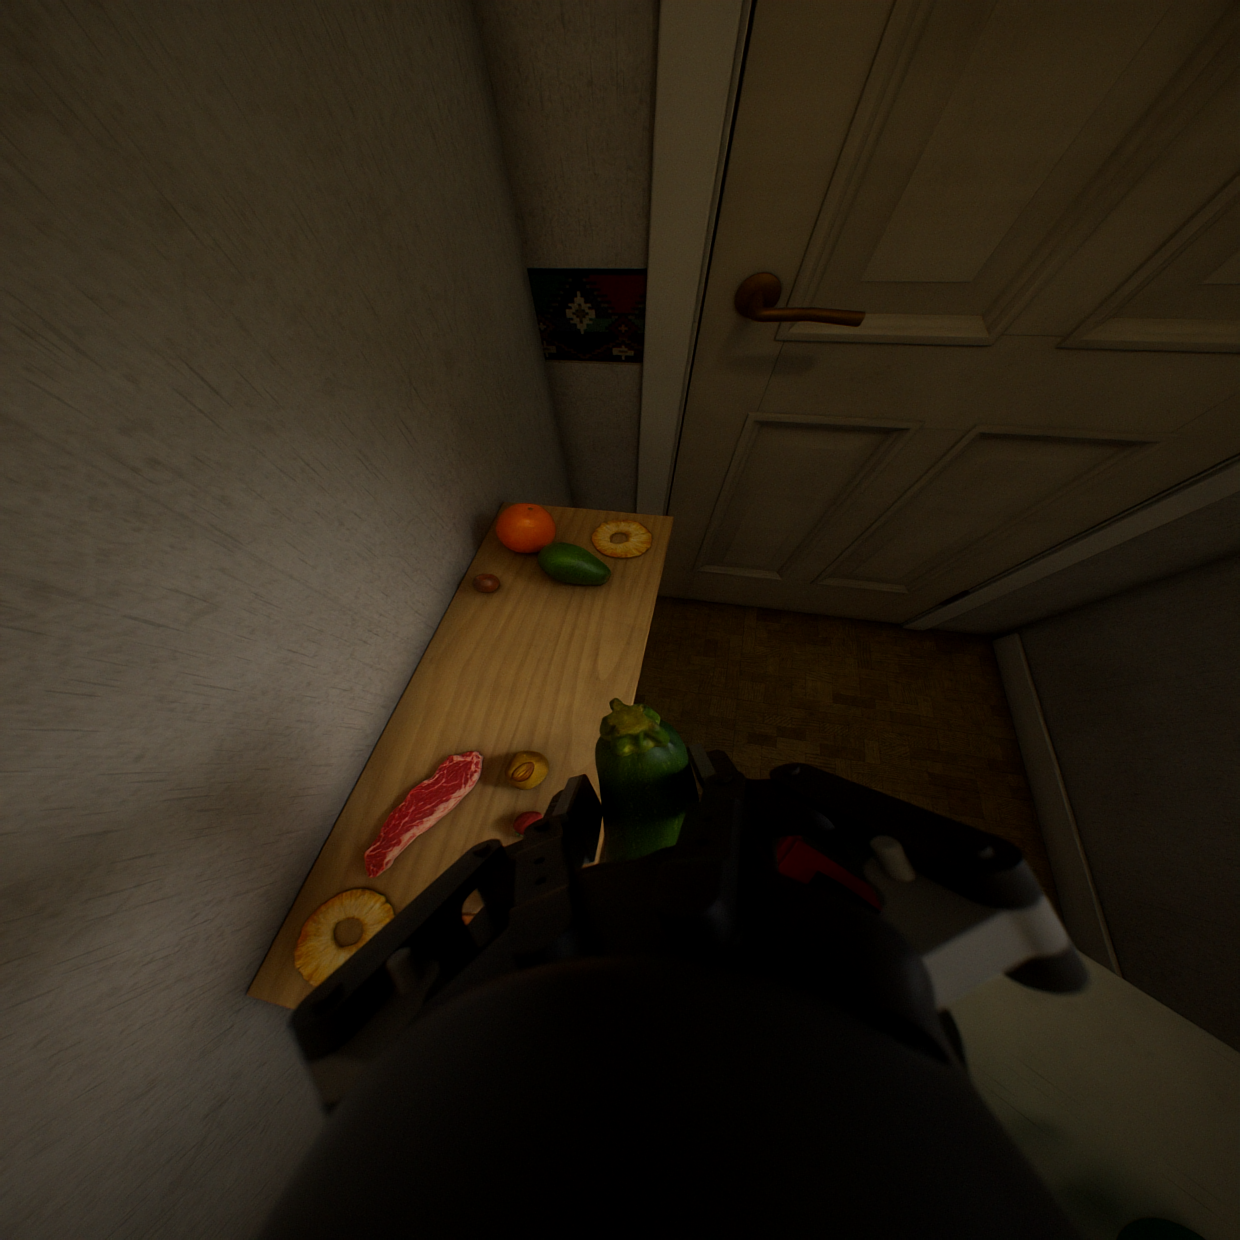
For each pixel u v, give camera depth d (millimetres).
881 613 1238
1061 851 930
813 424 648
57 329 155
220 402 213
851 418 626
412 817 359
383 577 366
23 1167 200
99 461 174
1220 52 296
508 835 356
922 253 431
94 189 157
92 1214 236
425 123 305
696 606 1372
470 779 374
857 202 408
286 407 248
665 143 376
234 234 204
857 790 95
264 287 222
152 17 162
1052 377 523
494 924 110
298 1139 420
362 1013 77
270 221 218
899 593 1100
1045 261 419
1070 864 907
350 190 258
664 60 332
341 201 254
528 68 355
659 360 577
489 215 406
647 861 93
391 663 404
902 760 1086
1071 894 893
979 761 1074
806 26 314
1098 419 565
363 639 357
